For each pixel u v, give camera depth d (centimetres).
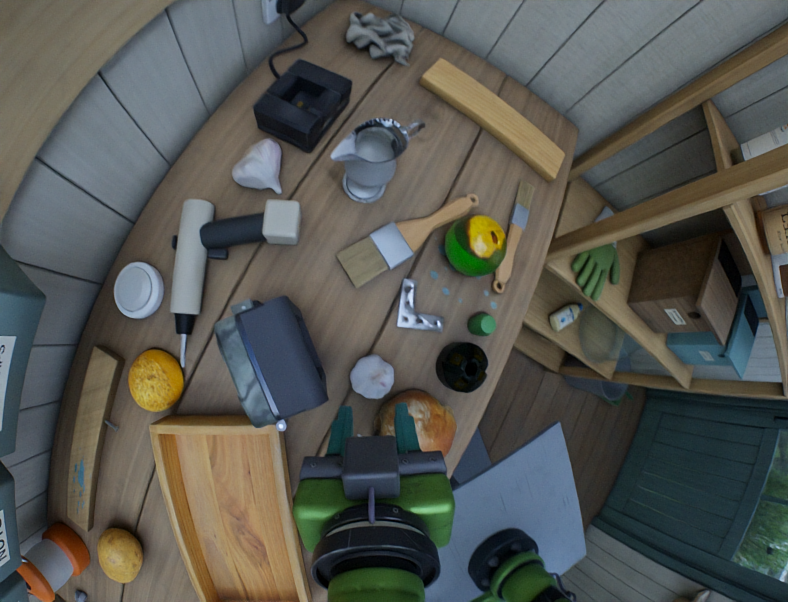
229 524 31.3
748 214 20.9
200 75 29.2
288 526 29.0
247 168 31.5
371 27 38.5
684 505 92.2
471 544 55.6
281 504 29.2
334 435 23.1
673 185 44.7
